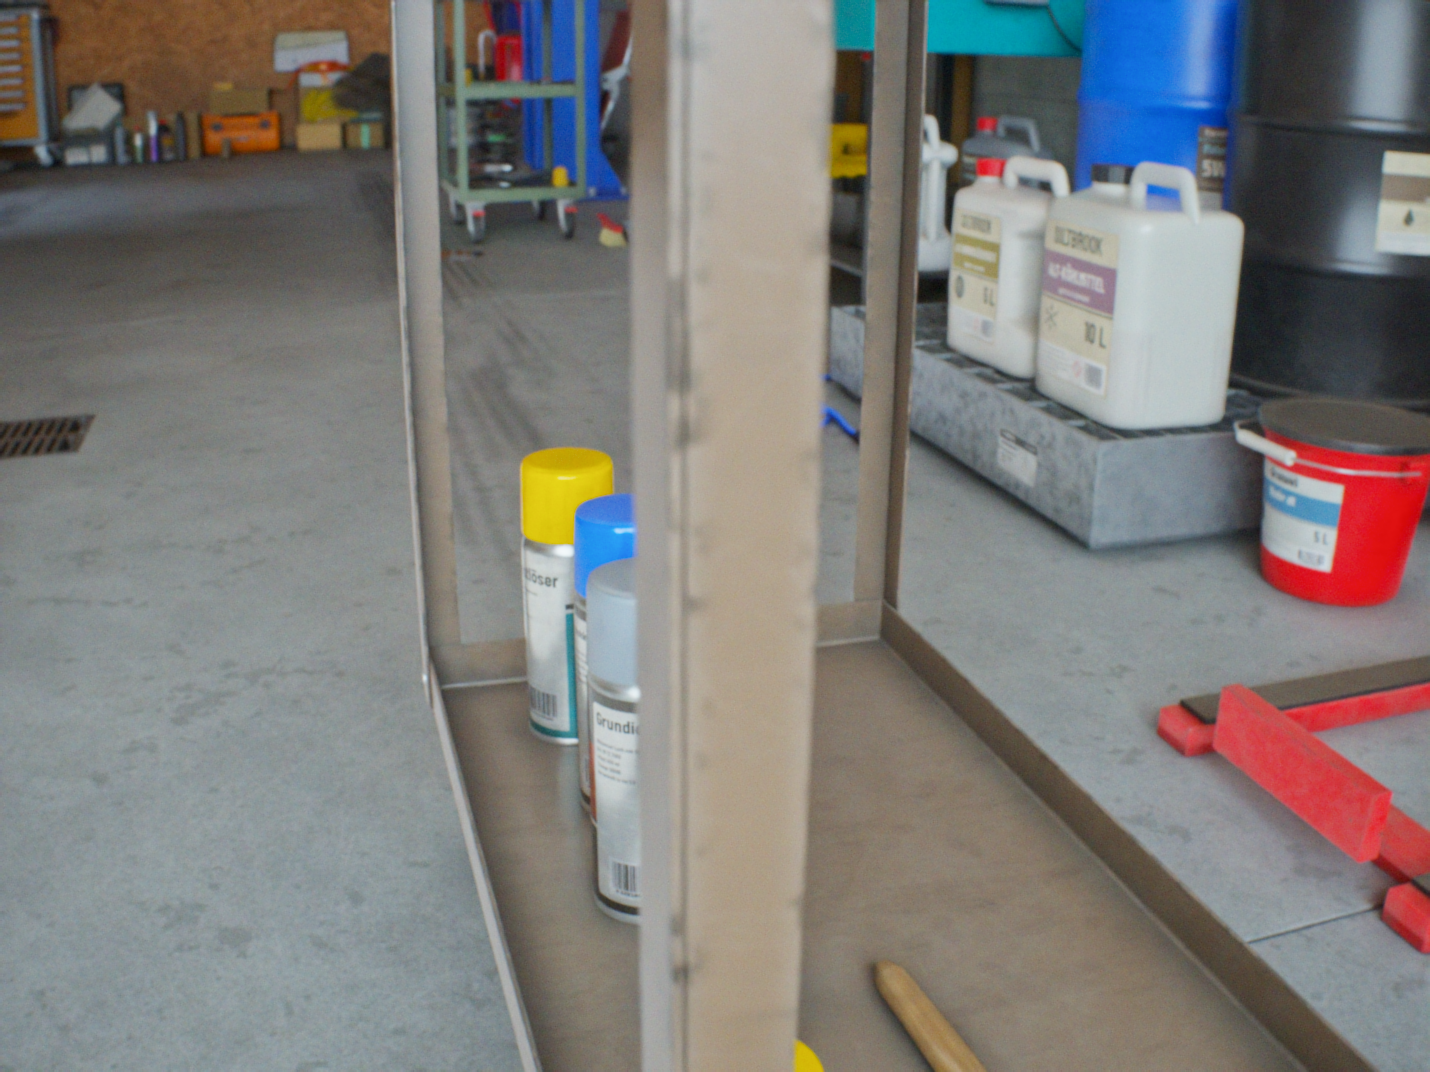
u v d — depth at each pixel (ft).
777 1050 1.020
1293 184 5.902
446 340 9.465
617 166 22.513
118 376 8.519
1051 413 6.012
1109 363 5.573
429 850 3.534
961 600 5.168
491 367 8.692
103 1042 2.759
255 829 3.598
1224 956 2.334
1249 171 6.121
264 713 4.233
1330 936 3.159
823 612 3.705
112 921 3.173
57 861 3.402
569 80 13.893
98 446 7.018
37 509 6.051
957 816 2.909
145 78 26.577
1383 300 5.849
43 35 24.686
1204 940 2.392
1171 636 4.858
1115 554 5.642
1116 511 5.540
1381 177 5.679
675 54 0.759
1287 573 5.202
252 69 27.158
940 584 5.318
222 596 5.119
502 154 13.813
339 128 26.896
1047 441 5.816
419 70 2.969
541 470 2.991
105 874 3.360
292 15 27.033
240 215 16.635
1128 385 5.547
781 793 0.942
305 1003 2.928
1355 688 4.181
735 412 0.841
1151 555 5.634
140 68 26.482
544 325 9.953
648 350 0.865
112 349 9.293
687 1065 1.000
